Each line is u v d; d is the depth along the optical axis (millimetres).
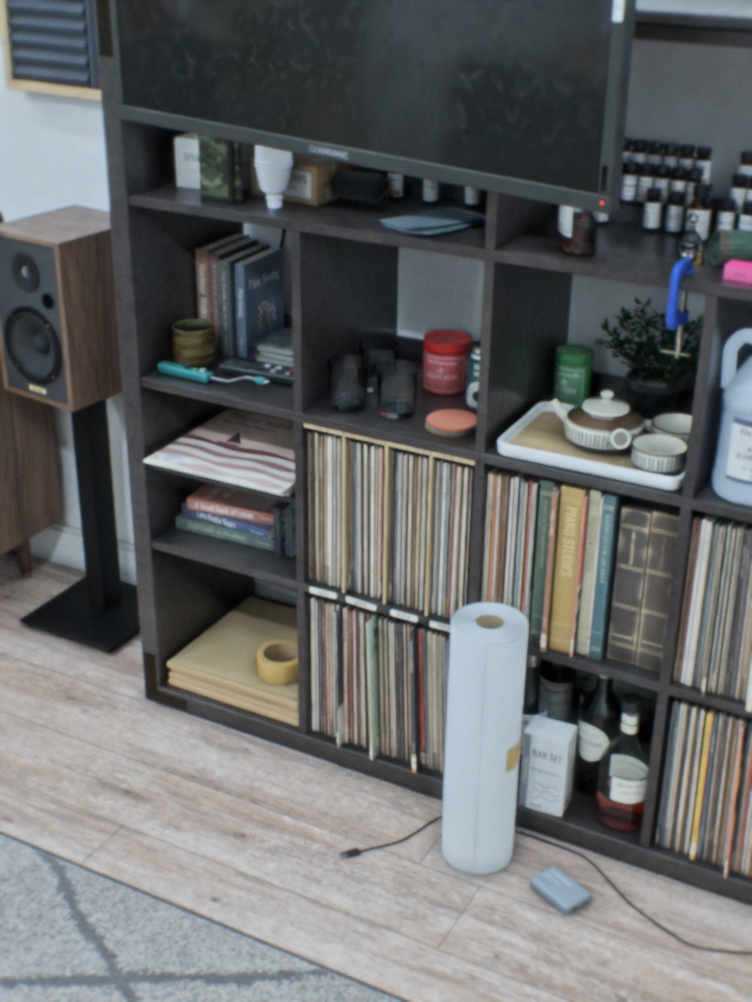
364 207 2443
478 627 2338
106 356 2956
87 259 2836
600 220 2348
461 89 1860
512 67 1796
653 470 2235
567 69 1745
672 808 2478
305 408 2516
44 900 2433
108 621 3265
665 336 2452
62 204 3113
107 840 2590
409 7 1871
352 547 2595
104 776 2765
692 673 2346
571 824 2572
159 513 2822
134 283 2580
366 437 2464
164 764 2802
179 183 2567
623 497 2325
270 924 2394
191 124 2219
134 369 2653
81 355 2894
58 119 3025
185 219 2679
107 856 2549
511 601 2465
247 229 2898
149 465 2753
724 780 2398
